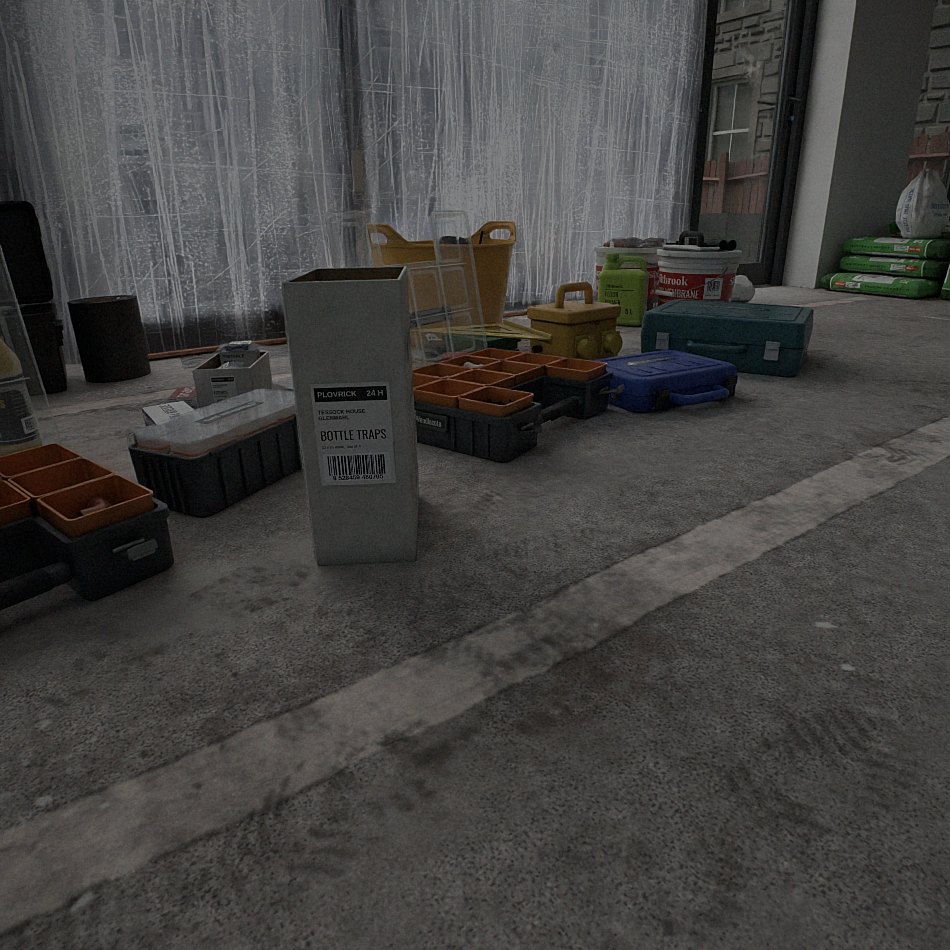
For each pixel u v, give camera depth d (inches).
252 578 31.25
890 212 161.53
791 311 74.35
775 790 19.18
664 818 18.39
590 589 30.01
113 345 69.39
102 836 17.86
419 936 15.33
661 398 55.59
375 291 27.42
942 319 108.06
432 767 20.32
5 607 26.42
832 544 33.66
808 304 125.48
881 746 20.64
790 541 34.06
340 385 28.79
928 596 28.83
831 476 42.44
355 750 21.01
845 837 17.56
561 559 32.68
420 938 15.28
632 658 25.27
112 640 26.59
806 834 17.71
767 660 24.95
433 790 19.48
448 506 38.81
